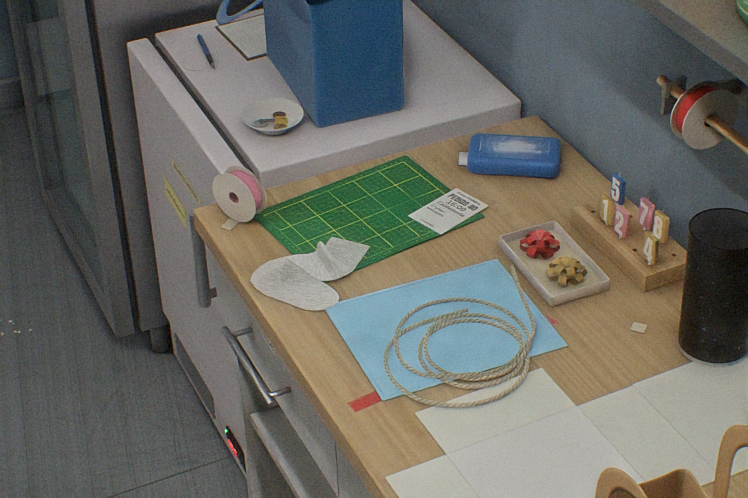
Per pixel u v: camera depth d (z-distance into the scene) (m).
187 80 2.784
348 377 2.088
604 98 2.424
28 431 3.250
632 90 2.339
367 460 1.955
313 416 2.201
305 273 2.254
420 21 2.930
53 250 3.785
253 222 2.394
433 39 2.870
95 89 2.974
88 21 2.901
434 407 2.031
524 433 1.986
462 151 2.549
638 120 2.347
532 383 2.066
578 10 2.423
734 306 2.024
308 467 2.595
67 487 3.111
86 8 2.884
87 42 2.911
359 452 1.967
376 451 1.968
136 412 3.291
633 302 2.207
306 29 2.558
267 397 2.255
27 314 3.578
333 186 2.466
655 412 2.013
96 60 2.954
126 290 3.275
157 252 3.172
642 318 2.177
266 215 2.404
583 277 2.225
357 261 2.295
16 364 3.431
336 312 2.201
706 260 1.994
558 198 2.429
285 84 2.745
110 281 3.243
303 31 2.578
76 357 3.446
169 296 3.184
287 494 2.866
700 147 1.977
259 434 2.681
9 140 4.213
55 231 3.852
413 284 2.251
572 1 2.433
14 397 3.340
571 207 2.407
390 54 2.588
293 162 2.535
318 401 2.062
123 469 3.150
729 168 2.154
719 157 2.170
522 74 2.665
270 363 2.344
